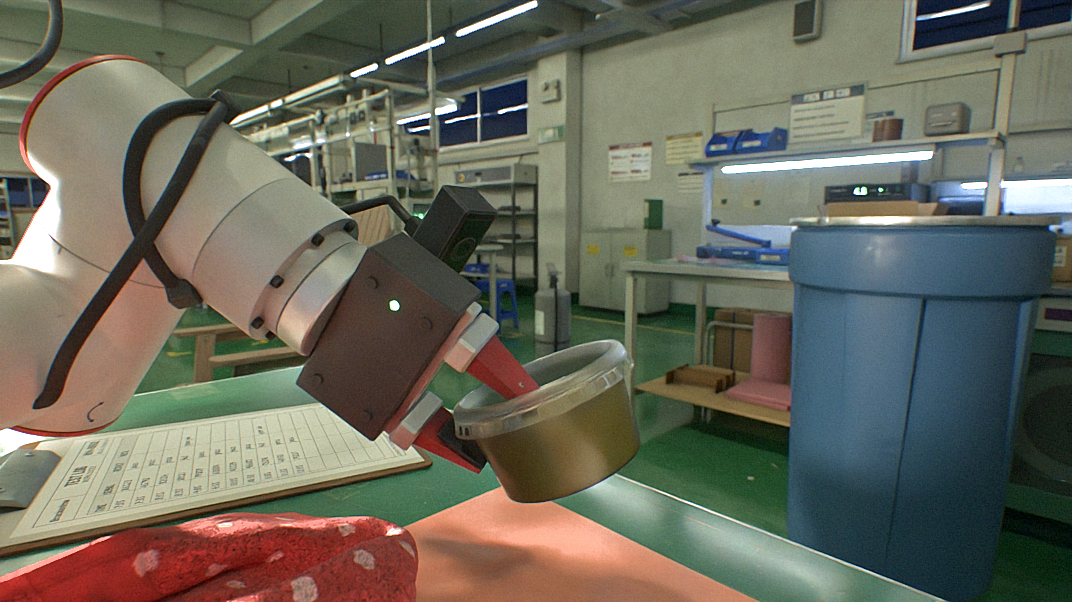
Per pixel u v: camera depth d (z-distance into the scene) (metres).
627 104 6.330
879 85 2.483
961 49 4.185
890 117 4.557
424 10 6.639
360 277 0.268
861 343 1.432
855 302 1.432
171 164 0.261
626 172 6.426
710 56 5.585
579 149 6.856
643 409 3.039
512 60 6.868
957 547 1.424
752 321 3.111
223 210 0.260
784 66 5.100
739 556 0.348
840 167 4.858
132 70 0.278
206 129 0.266
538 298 3.147
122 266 0.237
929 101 4.368
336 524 0.306
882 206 2.054
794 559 0.345
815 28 4.774
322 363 0.293
